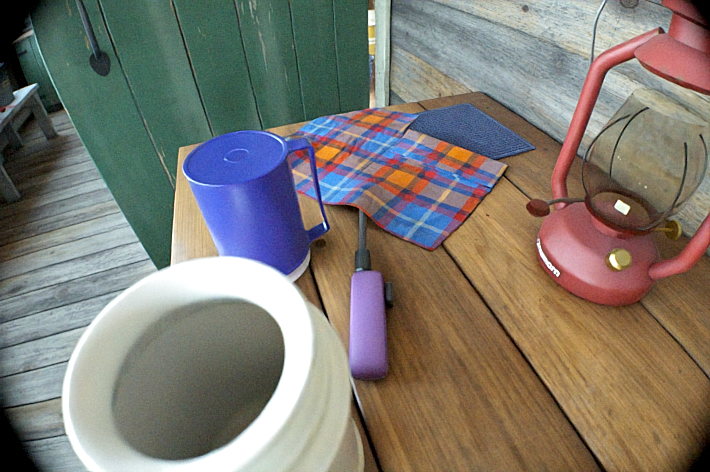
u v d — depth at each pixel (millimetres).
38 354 1098
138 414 168
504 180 514
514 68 668
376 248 419
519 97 676
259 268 157
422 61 1002
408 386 298
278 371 256
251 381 259
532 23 586
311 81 1134
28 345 1121
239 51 925
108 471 96
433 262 401
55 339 1146
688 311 337
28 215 1689
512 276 383
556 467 245
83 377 120
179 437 206
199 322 194
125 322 142
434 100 728
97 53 670
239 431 264
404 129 624
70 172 1983
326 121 662
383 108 704
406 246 420
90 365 125
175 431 203
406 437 268
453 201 477
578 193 488
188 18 794
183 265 159
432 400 289
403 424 276
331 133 621
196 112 932
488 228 440
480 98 733
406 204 475
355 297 340
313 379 138
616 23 443
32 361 1076
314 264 403
